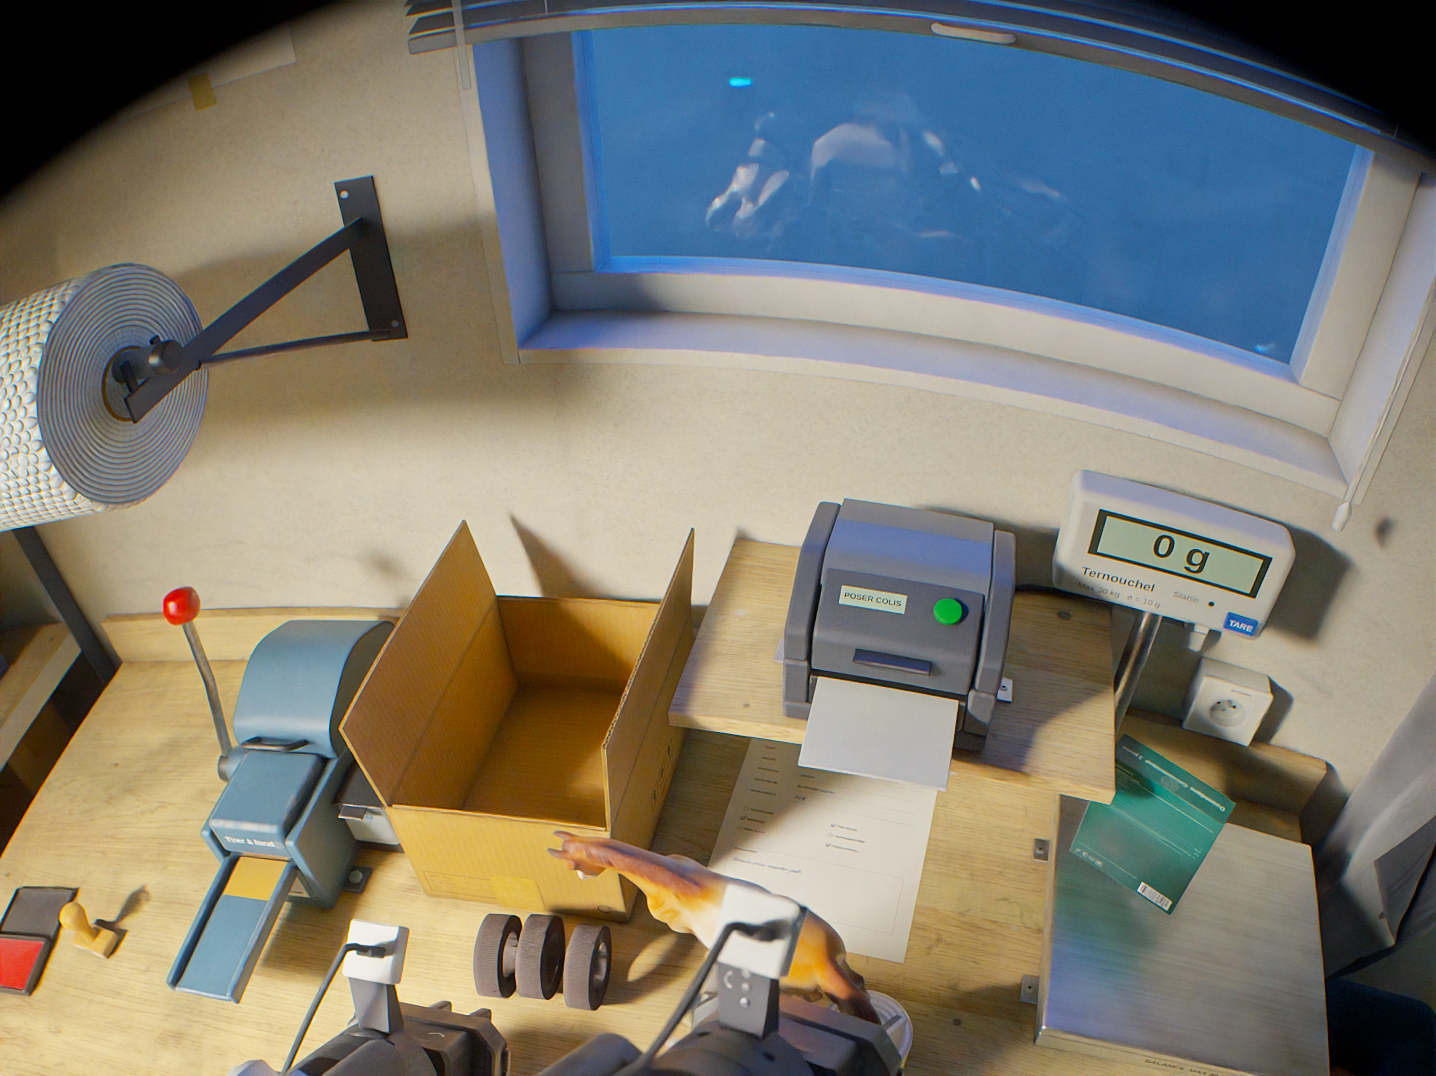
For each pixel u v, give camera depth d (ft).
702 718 2.705
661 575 3.274
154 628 3.714
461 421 2.732
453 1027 2.273
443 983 3.181
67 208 1.770
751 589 2.927
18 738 3.569
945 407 2.431
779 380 2.458
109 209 1.817
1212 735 3.187
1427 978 4.227
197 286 2.174
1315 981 2.992
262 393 2.623
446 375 2.559
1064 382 2.357
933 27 1.232
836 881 3.318
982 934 3.237
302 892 3.225
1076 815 3.247
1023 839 3.395
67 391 1.412
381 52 1.454
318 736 2.993
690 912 1.996
